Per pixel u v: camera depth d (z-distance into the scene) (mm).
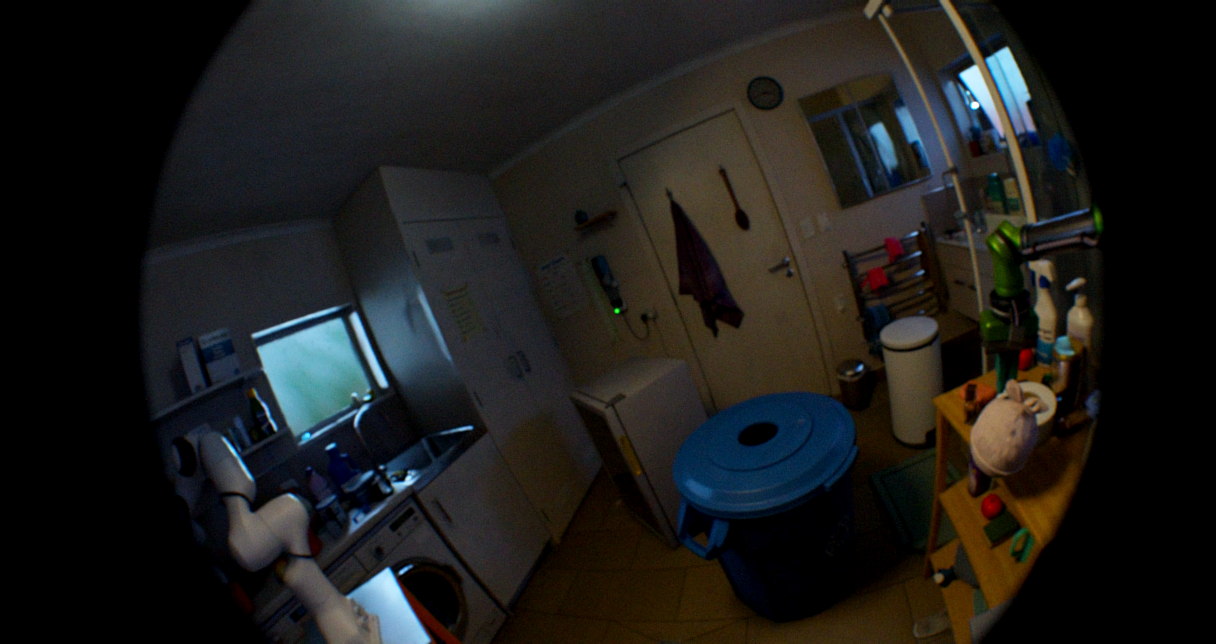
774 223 2044
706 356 2384
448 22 885
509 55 1245
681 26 1455
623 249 2357
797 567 814
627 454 1457
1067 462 237
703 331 2347
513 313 2294
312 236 1639
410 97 1189
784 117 1851
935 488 683
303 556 463
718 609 1092
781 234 2048
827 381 2178
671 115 2043
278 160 975
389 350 1857
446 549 1266
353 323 1861
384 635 483
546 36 1215
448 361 1714
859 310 1918
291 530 471
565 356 2696
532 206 2464
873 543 1027
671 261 2291
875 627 684
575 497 2191
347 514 1077
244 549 335
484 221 2299
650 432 1500
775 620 907
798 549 797
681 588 1274
